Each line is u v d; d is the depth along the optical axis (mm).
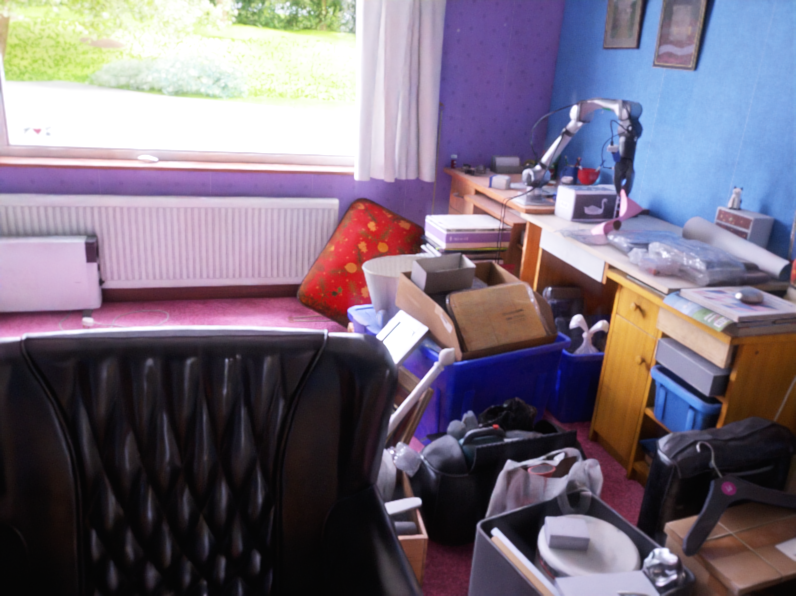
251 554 1152
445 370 2157
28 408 1035
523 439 1863
